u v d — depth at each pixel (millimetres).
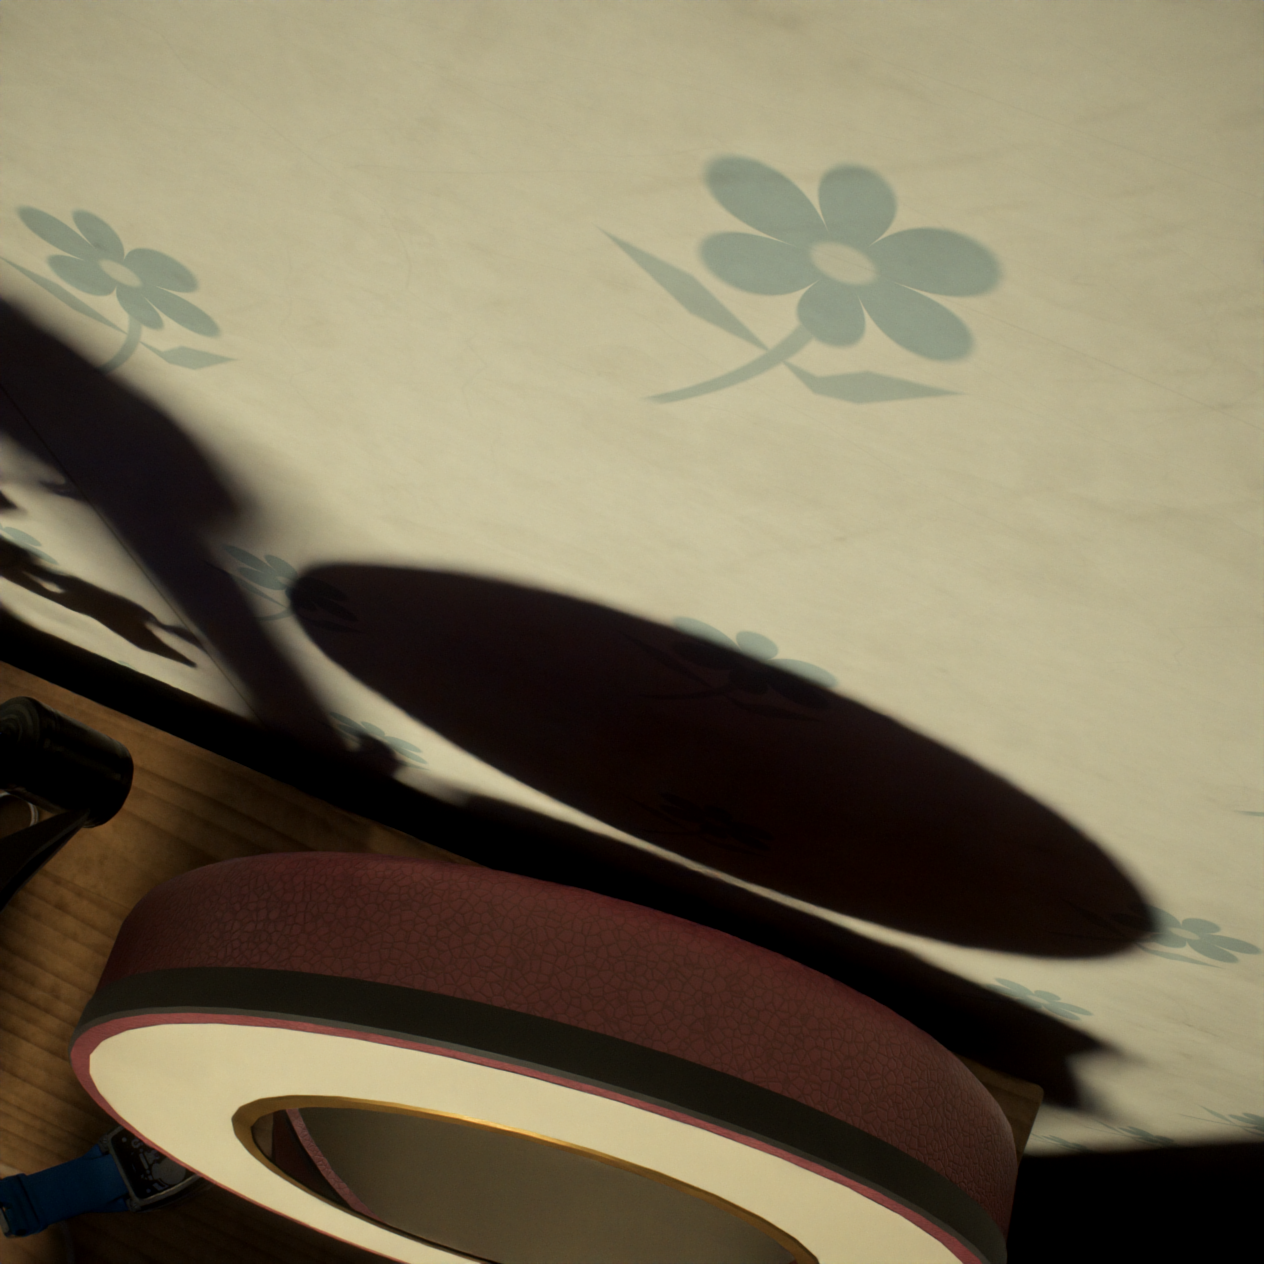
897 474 271
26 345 384
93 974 705
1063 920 503
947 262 210
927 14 169
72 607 671
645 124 208
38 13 237
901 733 396
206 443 399
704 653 398
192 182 271
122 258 313
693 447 293
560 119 214
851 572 317
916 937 613
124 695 839
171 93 246
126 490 469
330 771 793
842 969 744
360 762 735
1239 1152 813
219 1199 679
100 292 334
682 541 337
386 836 723
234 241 287
